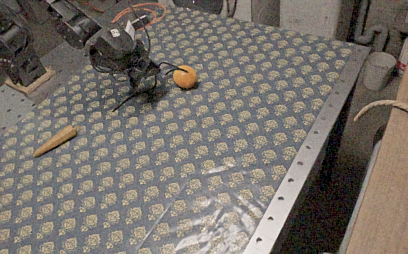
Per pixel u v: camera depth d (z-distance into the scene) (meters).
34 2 2.879
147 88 1.009
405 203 0.526
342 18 1.743
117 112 0.954
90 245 0.692
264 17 1.852
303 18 1.727
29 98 1.048
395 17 1.953
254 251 0.643
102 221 0.726
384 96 1.900
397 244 0.486
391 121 0.638
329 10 1.625
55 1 0.776
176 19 1.259
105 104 0.984
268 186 0.733
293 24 1.782
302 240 1.410
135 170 0.808
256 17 1.760
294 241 1.411
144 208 0.735
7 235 0.732
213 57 1.072
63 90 1.053
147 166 0.811
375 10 1.985
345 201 1.504
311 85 0.930
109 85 1.041
